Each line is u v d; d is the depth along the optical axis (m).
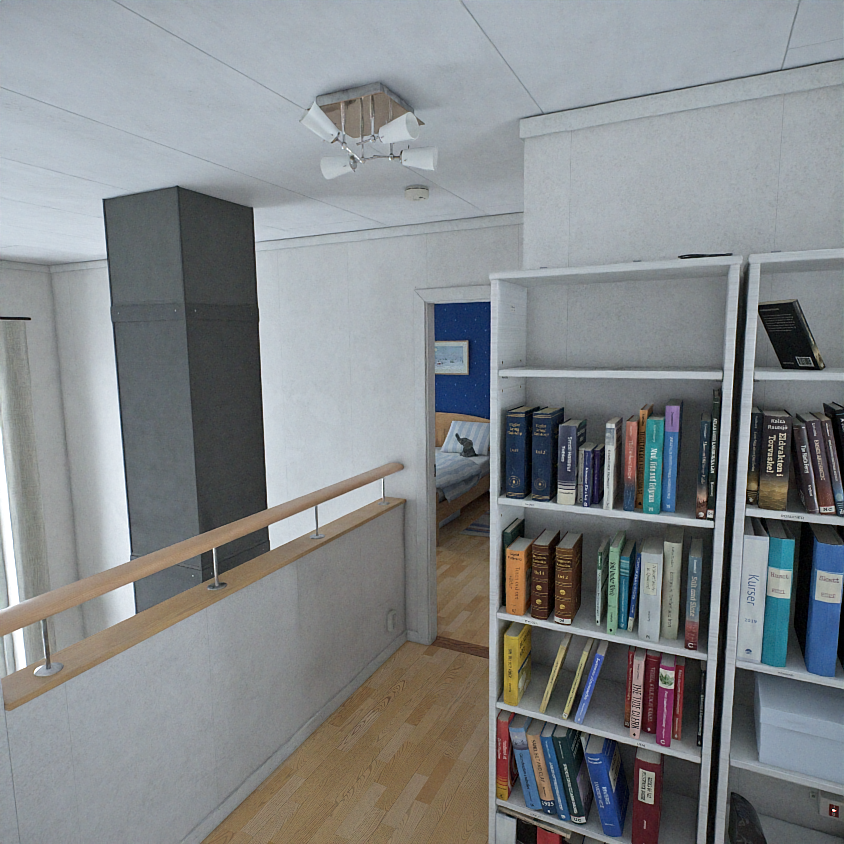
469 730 2.786
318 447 3.774
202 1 1.142
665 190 1.612
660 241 1.633
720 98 1.518
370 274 3.449
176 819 2.077
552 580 1.672
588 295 1.736
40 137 1.867
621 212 1.668
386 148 2.010
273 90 1.543
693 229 1.593
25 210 2.850
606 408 1.753
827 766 1.373
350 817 2.281
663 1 1.160
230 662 2.281
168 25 1.226
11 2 1.138
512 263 3.066
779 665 1.385
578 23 1.236
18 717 1.572
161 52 1.338
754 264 1.298
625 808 1.693
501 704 1.717
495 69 1.439
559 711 1.676
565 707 1.633
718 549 1.402
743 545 1.383
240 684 2.338
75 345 4.730
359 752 2.644
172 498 2.690
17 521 4.516
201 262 2.576
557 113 1.700
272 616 2.494
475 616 3.949
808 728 1.378
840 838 1.593
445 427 7.377
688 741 1.545
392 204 2.814
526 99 1.619
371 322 3.486
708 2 1.165
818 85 1.425
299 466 3.863
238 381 2.814
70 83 1.489
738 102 1.512
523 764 1.712
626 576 1.555
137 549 2.845
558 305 1.779
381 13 1.190
